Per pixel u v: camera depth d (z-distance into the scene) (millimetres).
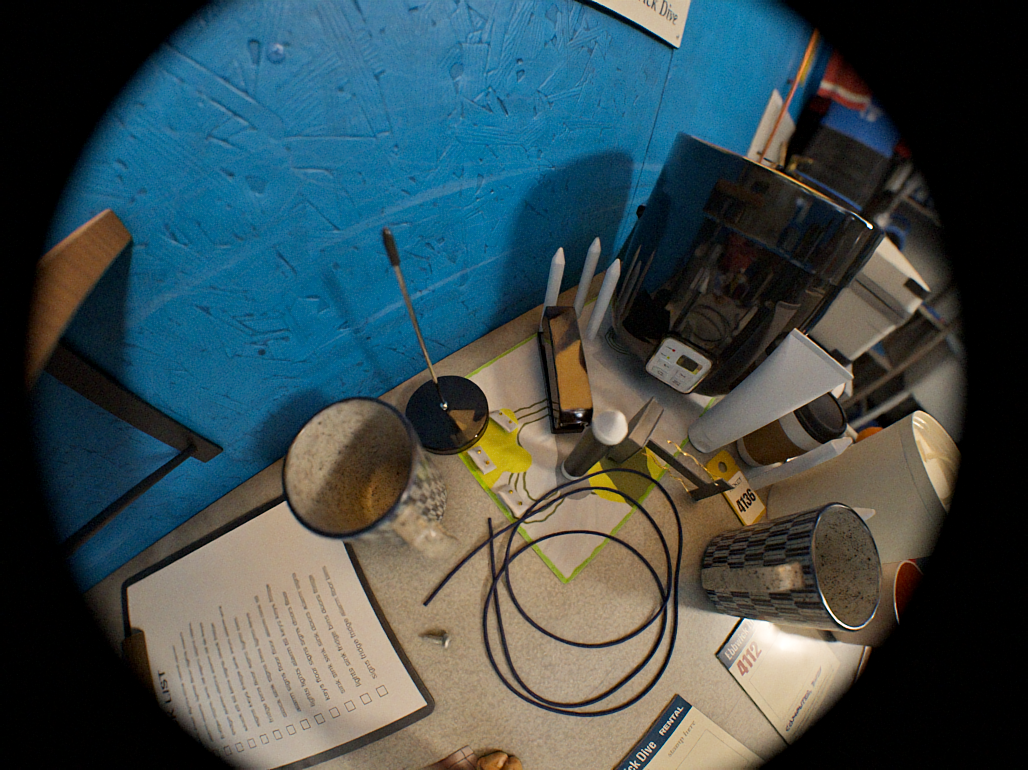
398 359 276
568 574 191
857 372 1231
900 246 674
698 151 137
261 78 72
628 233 409
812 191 96
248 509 207
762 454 211
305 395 222
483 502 228
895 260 171
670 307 213
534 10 109
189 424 152
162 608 130
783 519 133
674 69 202
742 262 150
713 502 218
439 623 169
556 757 106
